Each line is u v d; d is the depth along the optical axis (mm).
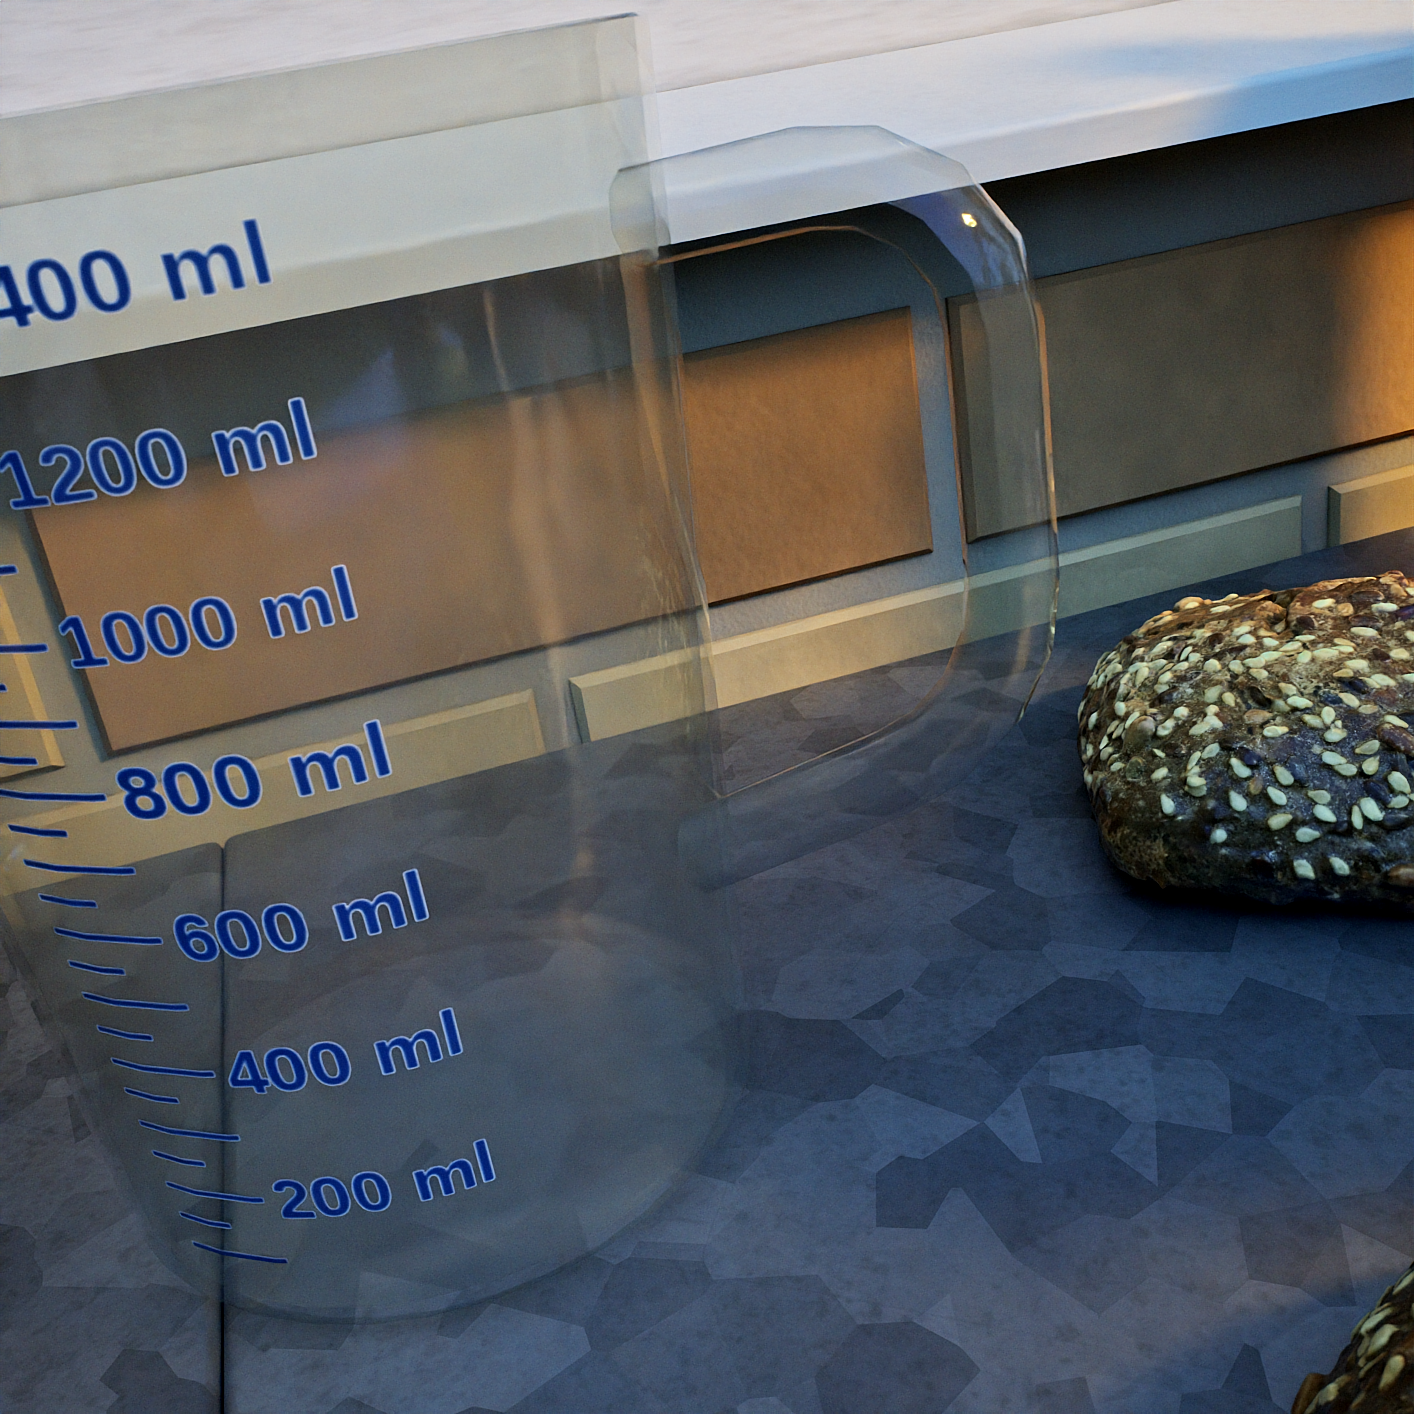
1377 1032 247
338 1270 233
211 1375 219
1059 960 277
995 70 378
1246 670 288
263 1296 219
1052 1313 206
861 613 407
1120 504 419
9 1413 217
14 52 351
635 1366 208
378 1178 204
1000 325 389
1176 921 283
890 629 411
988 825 324
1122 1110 239
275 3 363
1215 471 422
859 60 402
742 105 373
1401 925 271
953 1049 259
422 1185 206
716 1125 251
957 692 386
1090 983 270
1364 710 273
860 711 385
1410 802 265
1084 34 401
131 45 357
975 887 303
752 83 392
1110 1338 201
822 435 387
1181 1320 201
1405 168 410
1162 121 345
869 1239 223
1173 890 292
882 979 280
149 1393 217
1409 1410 150
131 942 190
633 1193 225
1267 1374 192
